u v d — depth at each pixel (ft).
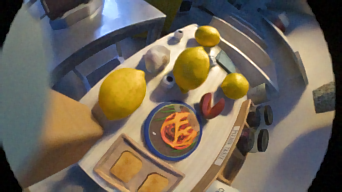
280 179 0.224
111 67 2.902
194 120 0.681
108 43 0.798
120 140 0.525
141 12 0.856
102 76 2.753
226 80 0.755
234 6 5.435
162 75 0.759
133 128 0.608
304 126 0.254
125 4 0.857
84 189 1.082
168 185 0.522
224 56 0.997
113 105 0.422
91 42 0.631
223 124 0.786
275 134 0.566
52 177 0.605
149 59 0.585
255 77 0.954
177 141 0.616
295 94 0.492
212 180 0.512
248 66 0.950
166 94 0.726
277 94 0.780
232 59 1.069
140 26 0.878
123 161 0.486
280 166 0.307
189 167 0.618
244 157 0.633
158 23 0.986
